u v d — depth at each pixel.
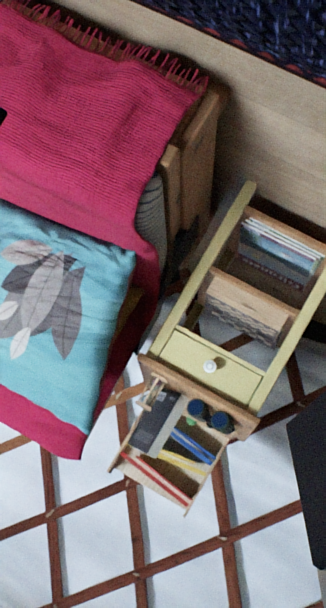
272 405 2.645
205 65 1.585
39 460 2.987
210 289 1.950
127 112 1.522
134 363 2.965
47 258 1.782
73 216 1.704
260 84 1.539
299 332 1.882
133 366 2.961
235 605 2.398
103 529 2.790
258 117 1.661
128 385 2.945
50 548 2.807
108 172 1.521
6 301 1.836
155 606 2.588
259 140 1.751
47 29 1.587
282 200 1.970
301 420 0.129
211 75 1.608
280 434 2.594
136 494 2.735
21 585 2.849
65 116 1.554
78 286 1.739
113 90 1.538
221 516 2.547
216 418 1.899
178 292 3.007
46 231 1.799
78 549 2.802
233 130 1.775
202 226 2.168
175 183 1.634
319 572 0.108
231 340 2.765
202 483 2.136
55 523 2.833
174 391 2.055
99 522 2.805
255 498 2.552
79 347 1.762
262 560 2.453
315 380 2.602
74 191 1.548
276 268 2.169
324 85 1.410
